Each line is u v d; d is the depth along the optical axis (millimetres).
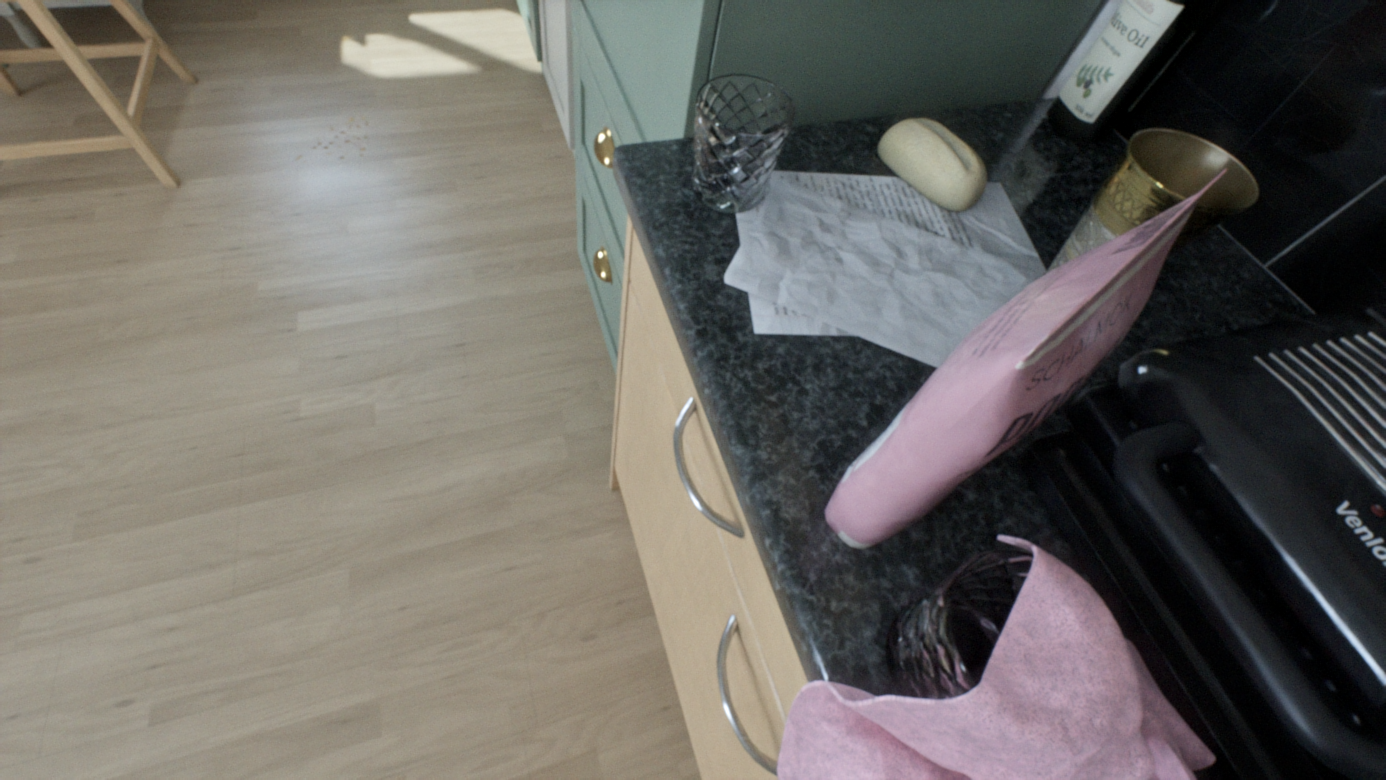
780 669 495
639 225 579
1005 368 233
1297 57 551
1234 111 603
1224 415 365
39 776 1003
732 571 579
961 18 662
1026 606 307
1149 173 485
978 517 427
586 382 1525
